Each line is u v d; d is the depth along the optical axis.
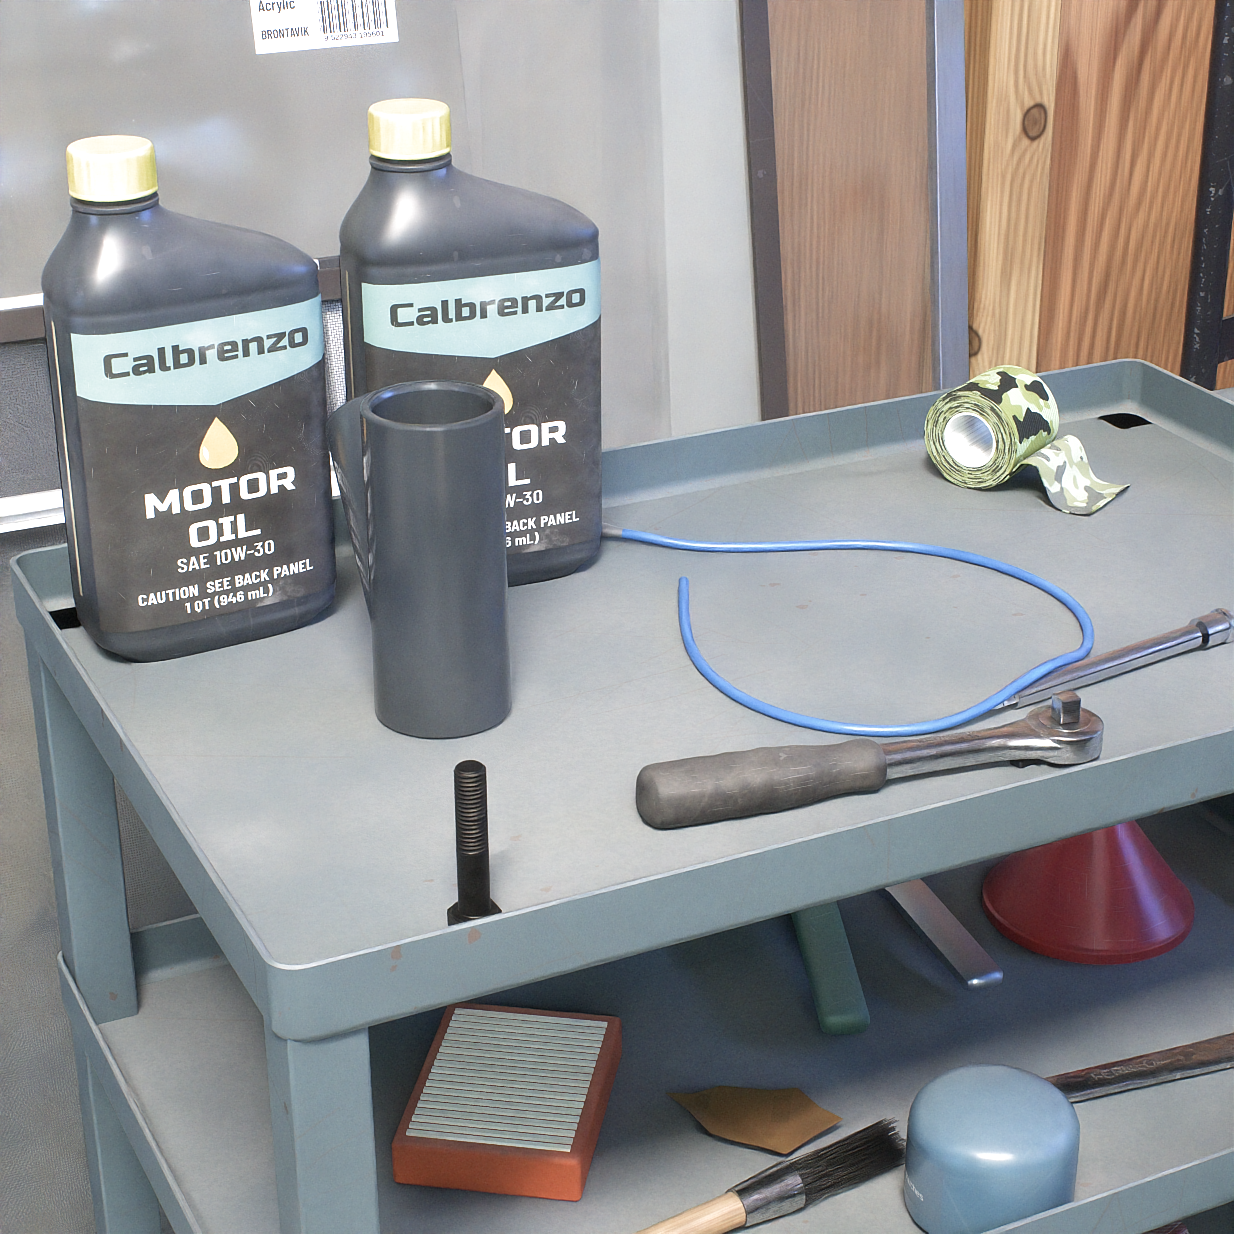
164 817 0.914
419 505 0.974
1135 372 1.386
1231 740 0.966
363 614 1.137
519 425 1.125
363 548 1.021
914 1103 1.064
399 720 1.021
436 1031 1.206
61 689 1.060
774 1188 1.061
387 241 1.071
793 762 0.957
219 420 1.052
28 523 1.386
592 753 1.009
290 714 1.042
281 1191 0.872
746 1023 1.211
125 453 1.037
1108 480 1.292
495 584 1.005
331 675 1.077
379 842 0.941
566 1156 1.074
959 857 0.923
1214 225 1.607
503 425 0.986
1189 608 1.141
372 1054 1.188
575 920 0.851
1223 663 1.086
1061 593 1.146
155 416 1.036
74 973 1.197
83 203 1.012
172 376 1.033
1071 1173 1.047
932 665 1.085
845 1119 1.139
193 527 1.065
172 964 1.253
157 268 1.015
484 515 0.986
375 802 0.971
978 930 1.290
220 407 1.050
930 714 1.041
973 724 1.032
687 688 1.064
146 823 0.947
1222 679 1.071
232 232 1.046
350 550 1.203
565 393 1.128
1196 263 1.624
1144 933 1.262
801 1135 1.120
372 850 0.936
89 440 1.034
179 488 1.055
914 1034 1.202
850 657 1.093
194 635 1.086
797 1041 1.197
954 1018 1.215
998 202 1.957
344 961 0.813
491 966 0.842
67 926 1.189
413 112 1.067
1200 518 1.243
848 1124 1.135
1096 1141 1.122
